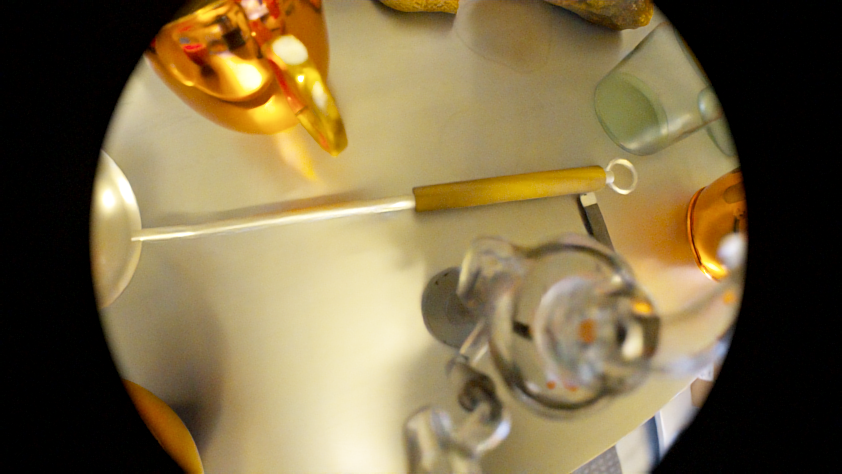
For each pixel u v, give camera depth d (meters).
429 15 0.206
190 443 0.119
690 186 0.212
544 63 0.211
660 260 0.197
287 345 0.162
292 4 0.105
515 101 0.202
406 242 0.178
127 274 0.136
